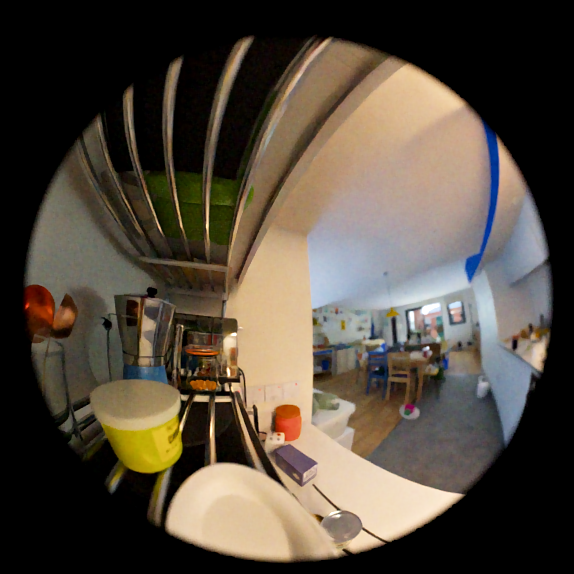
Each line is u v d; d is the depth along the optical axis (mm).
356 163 355
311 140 97
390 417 1175
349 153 319
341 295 2607
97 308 106
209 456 65
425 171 301
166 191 103
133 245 161
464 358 1785
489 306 658
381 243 984
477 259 732
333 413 700
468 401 561
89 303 85
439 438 420
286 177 157
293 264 744
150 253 292
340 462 235
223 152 80
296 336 650
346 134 245
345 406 767
